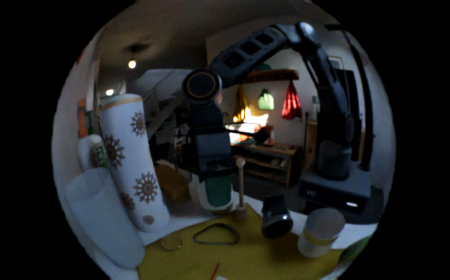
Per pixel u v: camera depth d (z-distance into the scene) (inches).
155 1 23.11
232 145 83.10
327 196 13.92
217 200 8.76
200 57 136.67
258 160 78.25
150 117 187.20
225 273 5.14
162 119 167.40
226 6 43.66
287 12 40.96
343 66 38.62
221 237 7.73
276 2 32.40
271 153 83.38
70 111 9.46
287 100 63.24
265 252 6.21
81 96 17.51
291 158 62.03
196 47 105.59
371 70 21.75
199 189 10.00
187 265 5.63
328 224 4.95
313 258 4.64
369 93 10.35
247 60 9.02
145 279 3.83
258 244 6.87
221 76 9.07
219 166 99.42
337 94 11.57
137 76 152.65
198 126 9.35
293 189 64.15
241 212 8.77
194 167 100.88
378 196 30.62
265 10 44.88
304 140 64.50
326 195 14.03
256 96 79.49
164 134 177.88
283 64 62.17
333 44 36.46
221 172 8.67
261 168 84.39
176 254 6.33
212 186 8.57
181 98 181.78
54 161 2.90
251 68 11.11
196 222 9.22
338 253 3.85
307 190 16.17
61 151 5.60
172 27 60.30
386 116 23.74
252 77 76.35
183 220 9.42
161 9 34.46
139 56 91.52
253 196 63.44
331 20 17.92
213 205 8.69
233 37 74.65
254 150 91.14
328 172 15.21
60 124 5.14
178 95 177.60
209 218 9.60
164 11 37.80
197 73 8.81
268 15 50.62
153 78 181.76
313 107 59.41
